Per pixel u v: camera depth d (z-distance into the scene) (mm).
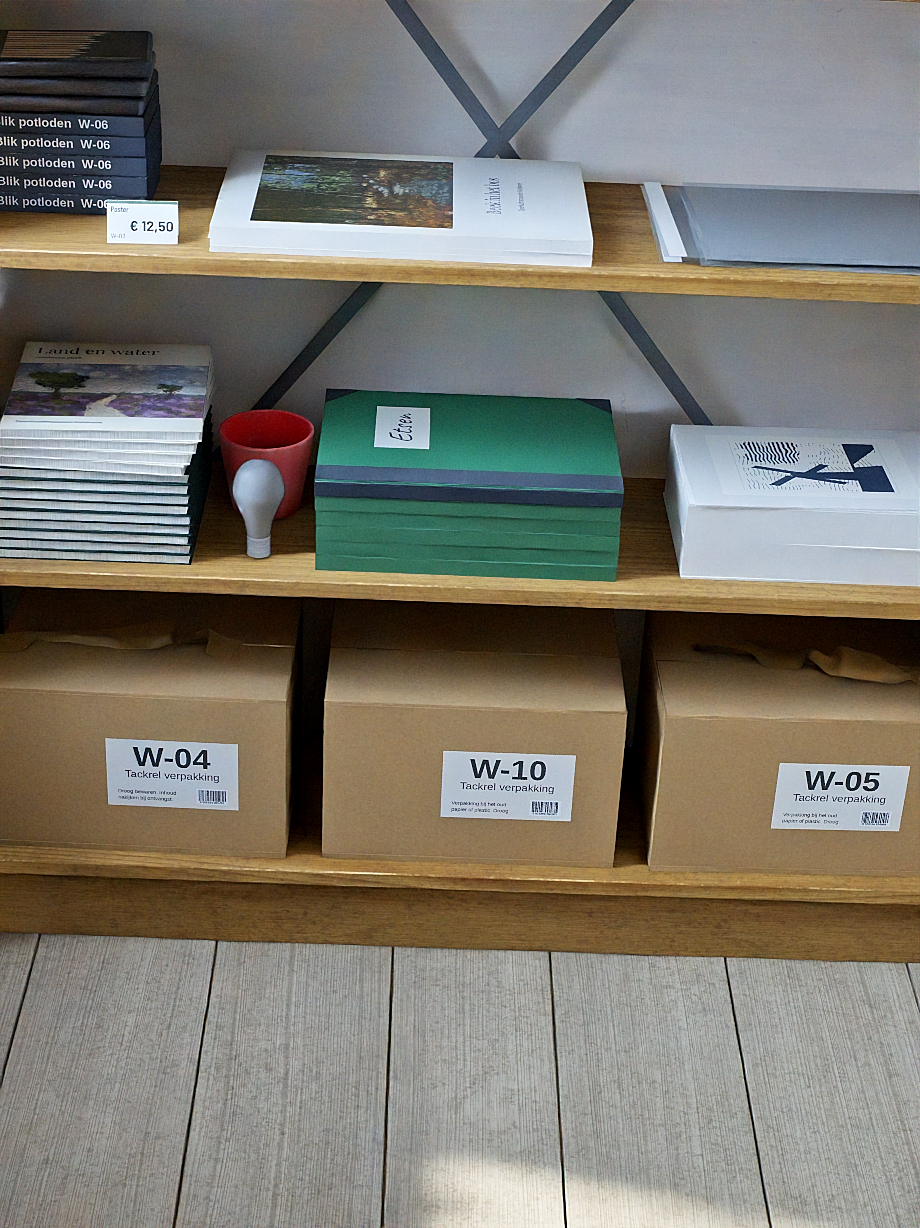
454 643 2546
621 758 2459
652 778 2526
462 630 2573
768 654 2551
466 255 2157
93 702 2425
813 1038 2466
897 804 2492
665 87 2376
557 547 2327
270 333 2518
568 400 2497
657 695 2503
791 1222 2210
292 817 2598
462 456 2352
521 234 2158
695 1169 2273
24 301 2498
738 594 2334
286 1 2330
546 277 2151
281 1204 2203
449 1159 2271
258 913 2557
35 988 2485
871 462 2428
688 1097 2371
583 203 2251
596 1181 2251
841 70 2366
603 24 2321
